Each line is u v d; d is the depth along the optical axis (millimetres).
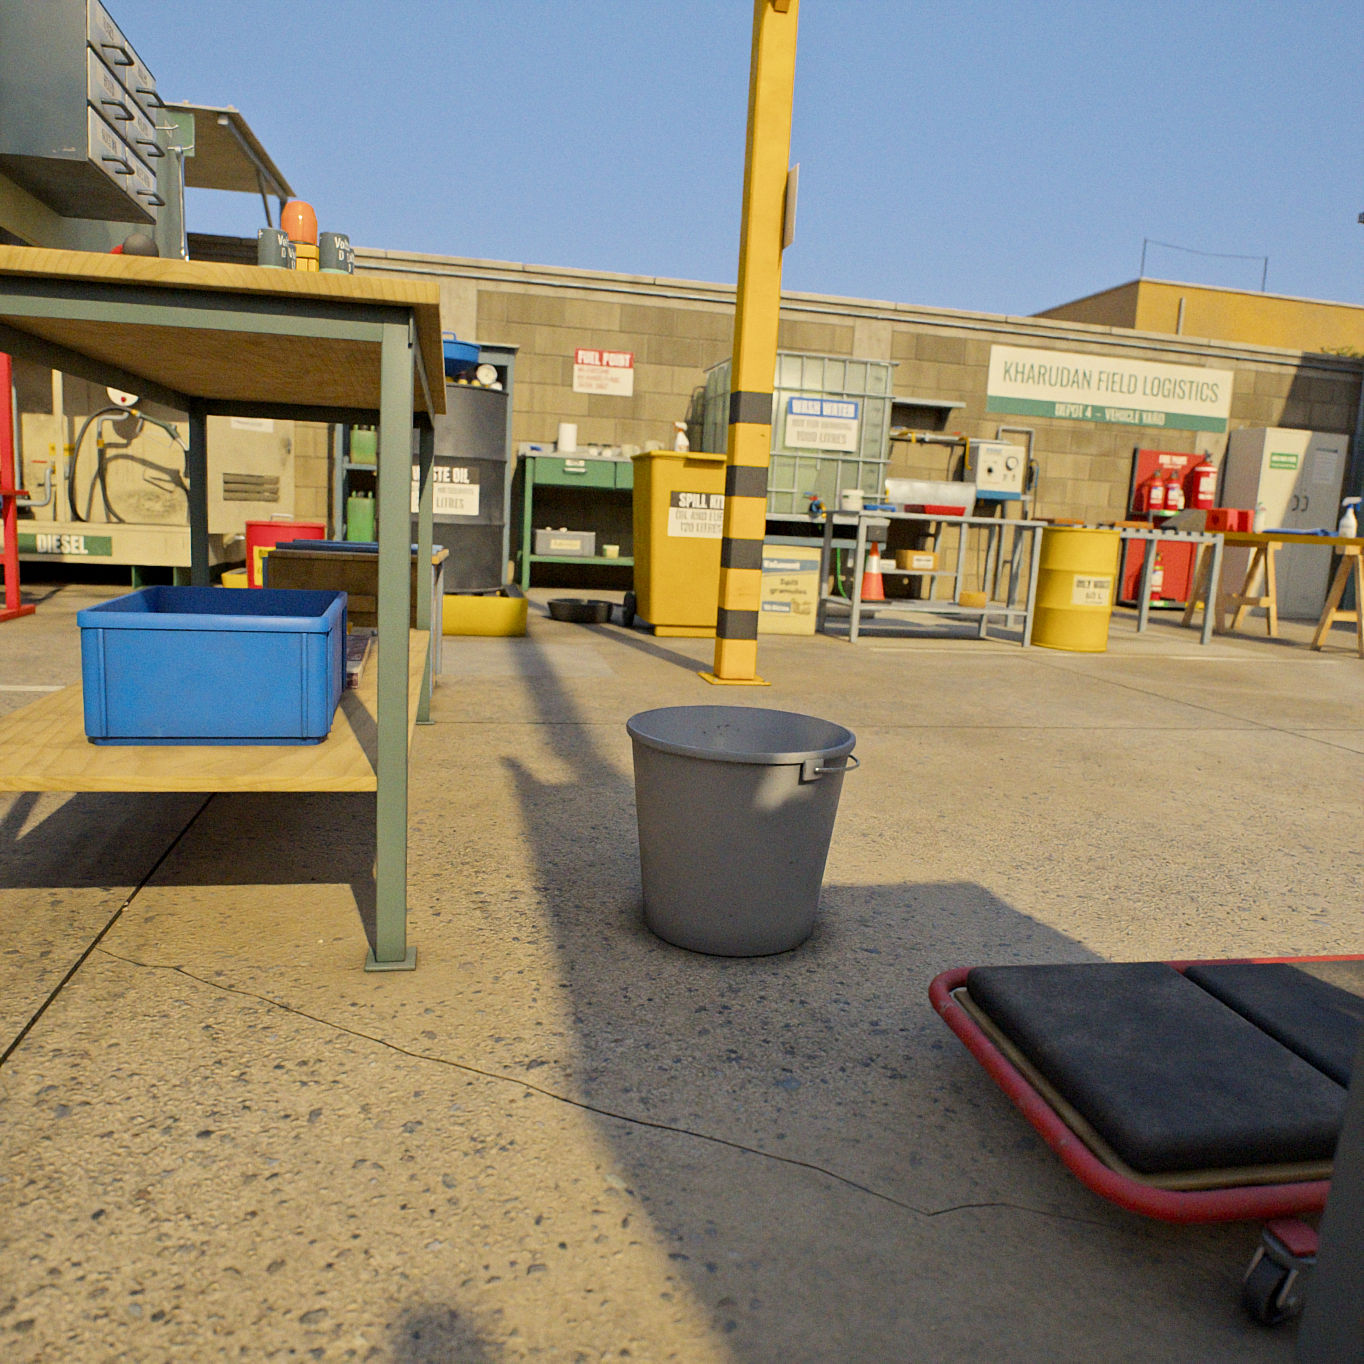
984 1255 801
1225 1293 768
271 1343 677
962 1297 755
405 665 1189
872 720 2977
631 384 7290
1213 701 3682
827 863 1715
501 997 1186
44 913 1336
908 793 2190
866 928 1448
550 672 3513
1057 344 7921
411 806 1903
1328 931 1519
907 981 1286
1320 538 5733
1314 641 5744
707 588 4646
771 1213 839
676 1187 866
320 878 1521
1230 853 1883
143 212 1468
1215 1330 730
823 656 4314
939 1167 911
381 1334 691
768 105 3208
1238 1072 882
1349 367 8509
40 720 1389
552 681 3338
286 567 2614
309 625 1299
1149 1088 850
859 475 6421
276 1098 959
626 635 4659
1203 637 5697
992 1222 840
